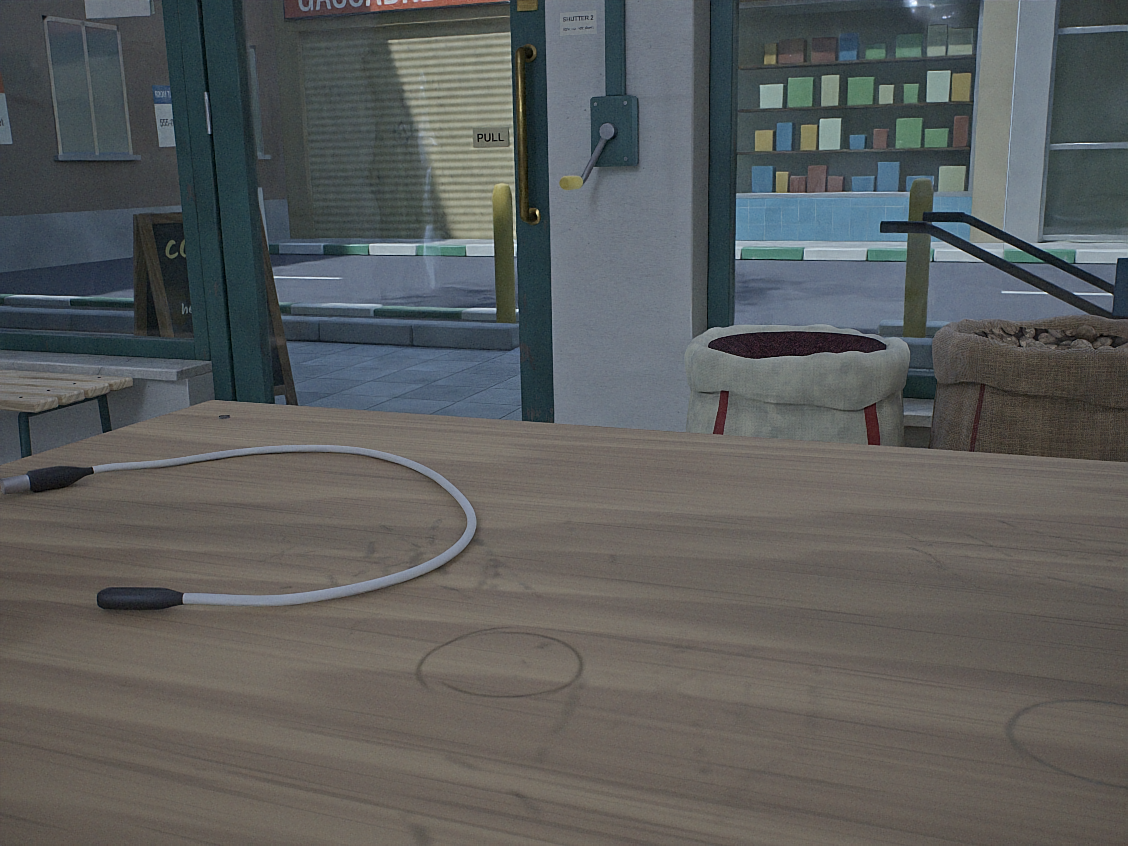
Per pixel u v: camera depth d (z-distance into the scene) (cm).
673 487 55.8
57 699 34.6
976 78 1233.5
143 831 27.6
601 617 40.0
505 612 40.6
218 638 38.9
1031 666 35.5
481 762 30.5
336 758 30.8
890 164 1300.2
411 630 39.2
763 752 30.7
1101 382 169.4
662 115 228.9
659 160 231.2
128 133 1273.5
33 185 1154.6
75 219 1209.1
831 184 1328.8
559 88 235.4
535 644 37.9
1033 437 174.5
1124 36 1297.4
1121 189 1333.0
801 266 1020.8
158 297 370.9
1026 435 175.1
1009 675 34.9
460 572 44.7
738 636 38.2
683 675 35.4
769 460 60.4
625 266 238.8
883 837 26.7
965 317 679.1
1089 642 37.2
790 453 61.7
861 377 184.6
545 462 60.9
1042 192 1234.9
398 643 38.2
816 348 212.6
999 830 26.9
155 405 297.2
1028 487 54.6
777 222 1340.5
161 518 52.4
